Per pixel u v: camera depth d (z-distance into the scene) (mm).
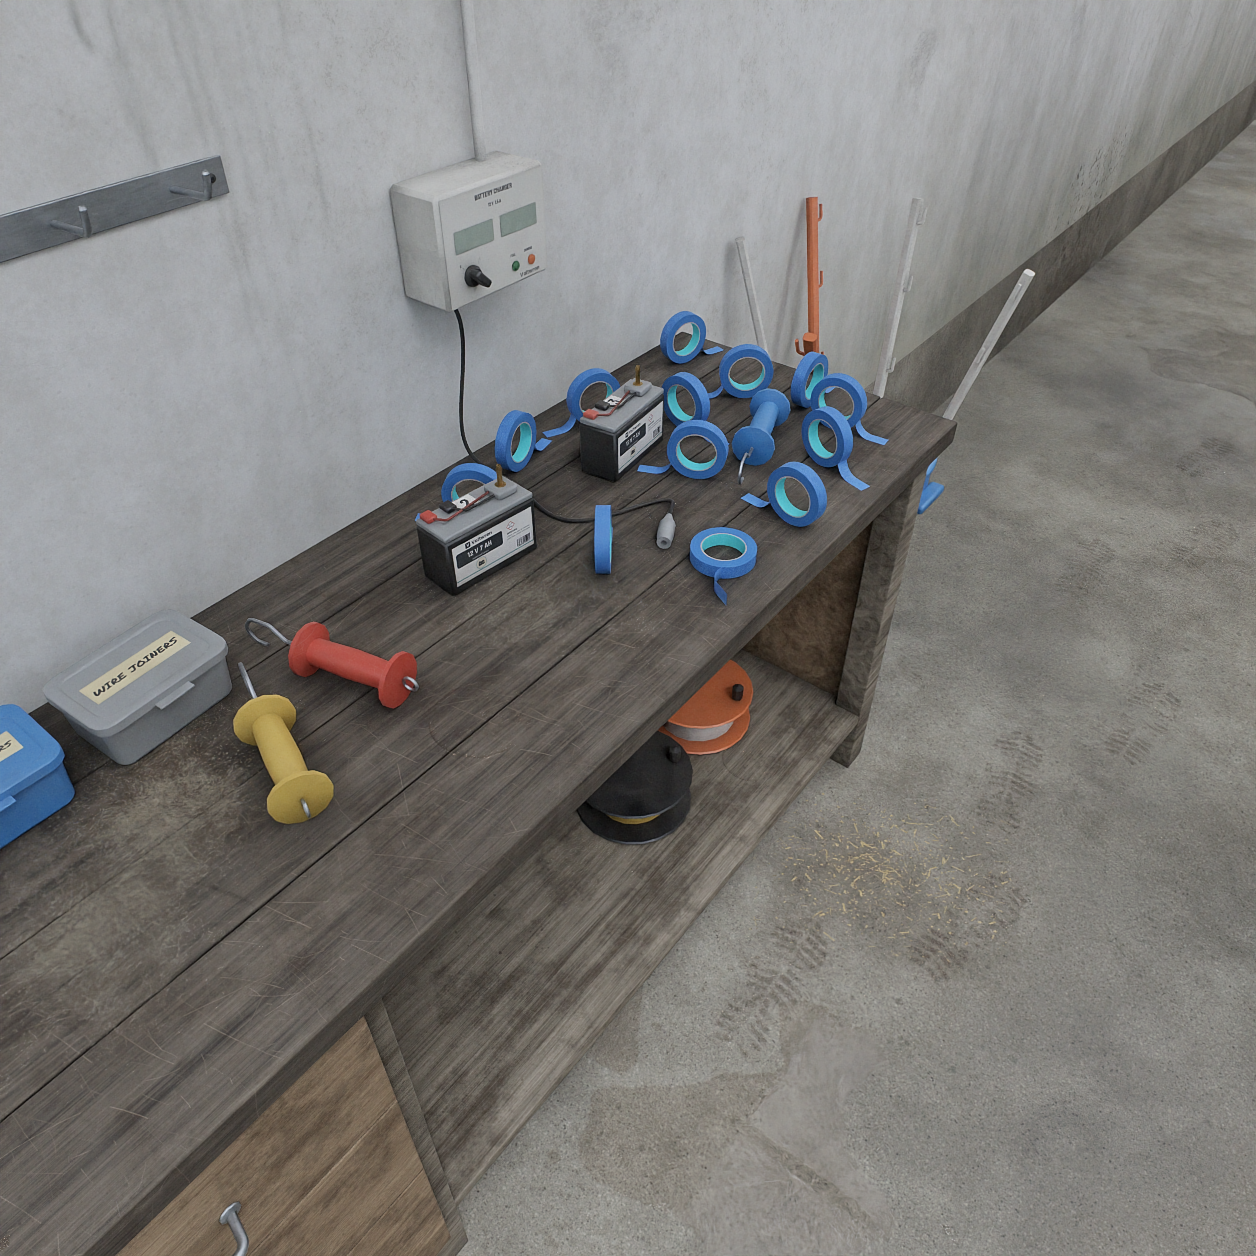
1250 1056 1676
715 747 1989
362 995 870
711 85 1654
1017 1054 1683
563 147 1437
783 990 1775
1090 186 3844
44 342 969
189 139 999
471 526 1243
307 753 1076
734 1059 1679
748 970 1806
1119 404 3450
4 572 1033
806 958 1824
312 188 1137
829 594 1963
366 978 873
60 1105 786
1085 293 4205
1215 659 2445
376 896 938
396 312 1316
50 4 851
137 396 1072
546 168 1427
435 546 1244
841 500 1454
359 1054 924
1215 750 2214
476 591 1290
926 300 2900
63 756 987
